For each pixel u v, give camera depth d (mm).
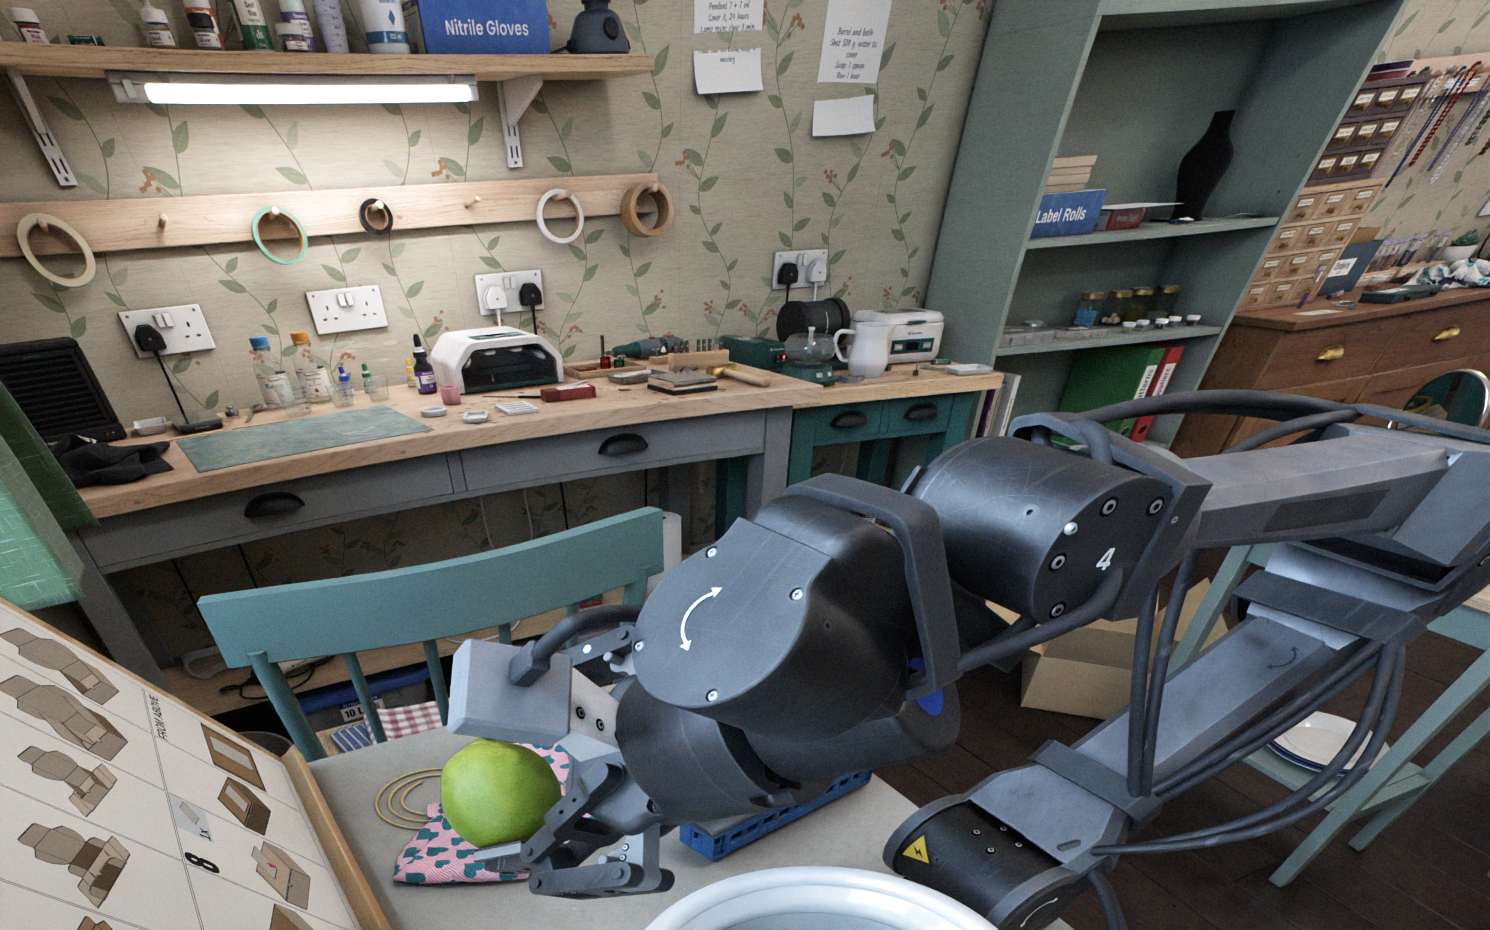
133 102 1158
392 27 1209
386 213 1436
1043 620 234
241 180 1356
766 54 1504
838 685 219
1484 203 2495
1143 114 1845
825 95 1588
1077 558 218
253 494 1354
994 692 2064
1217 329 2128
